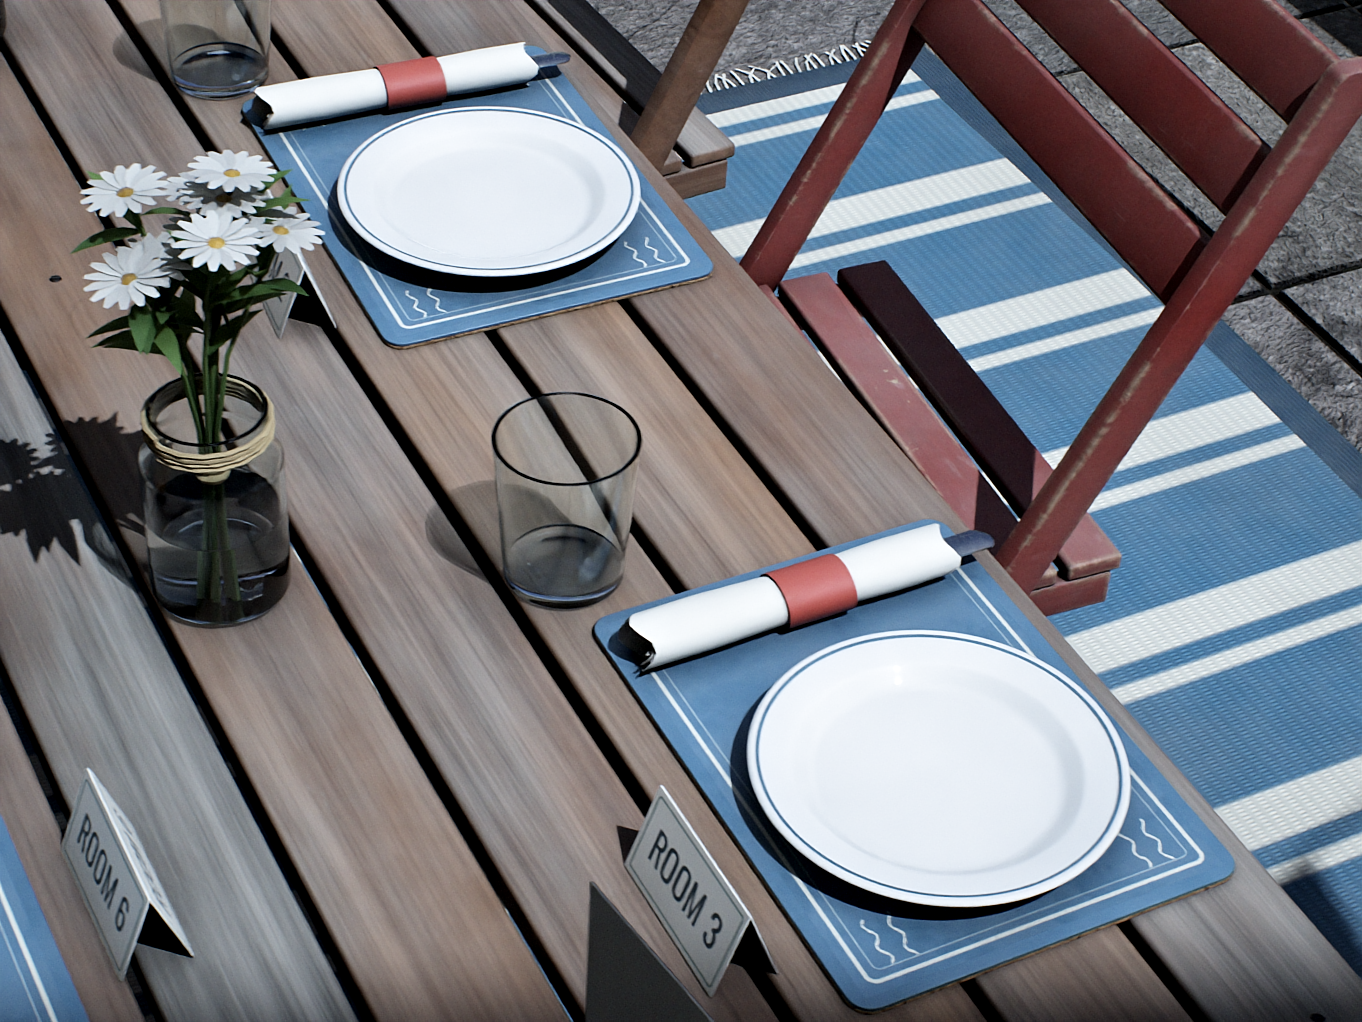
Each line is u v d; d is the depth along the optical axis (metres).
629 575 1.480
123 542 1.489
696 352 1.635
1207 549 2.665
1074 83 3.323
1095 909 1.306
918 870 1.301
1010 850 1.322
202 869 1.305
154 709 1.386
